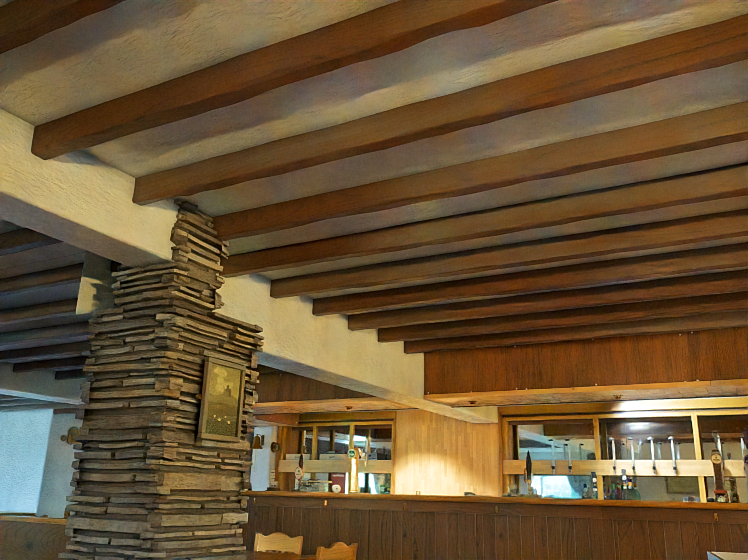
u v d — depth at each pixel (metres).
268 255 3.465
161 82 2.073
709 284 3.671
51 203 2.372
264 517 6.444
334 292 4.218
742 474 6.108
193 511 2.782
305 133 2.342
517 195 2.799
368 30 1.733
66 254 3.334
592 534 5.031
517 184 2.698
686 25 1.770
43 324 4.814
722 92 2.056
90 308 3.205
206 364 2.842
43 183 2.353
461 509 5.545
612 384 4.992
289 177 2.690
